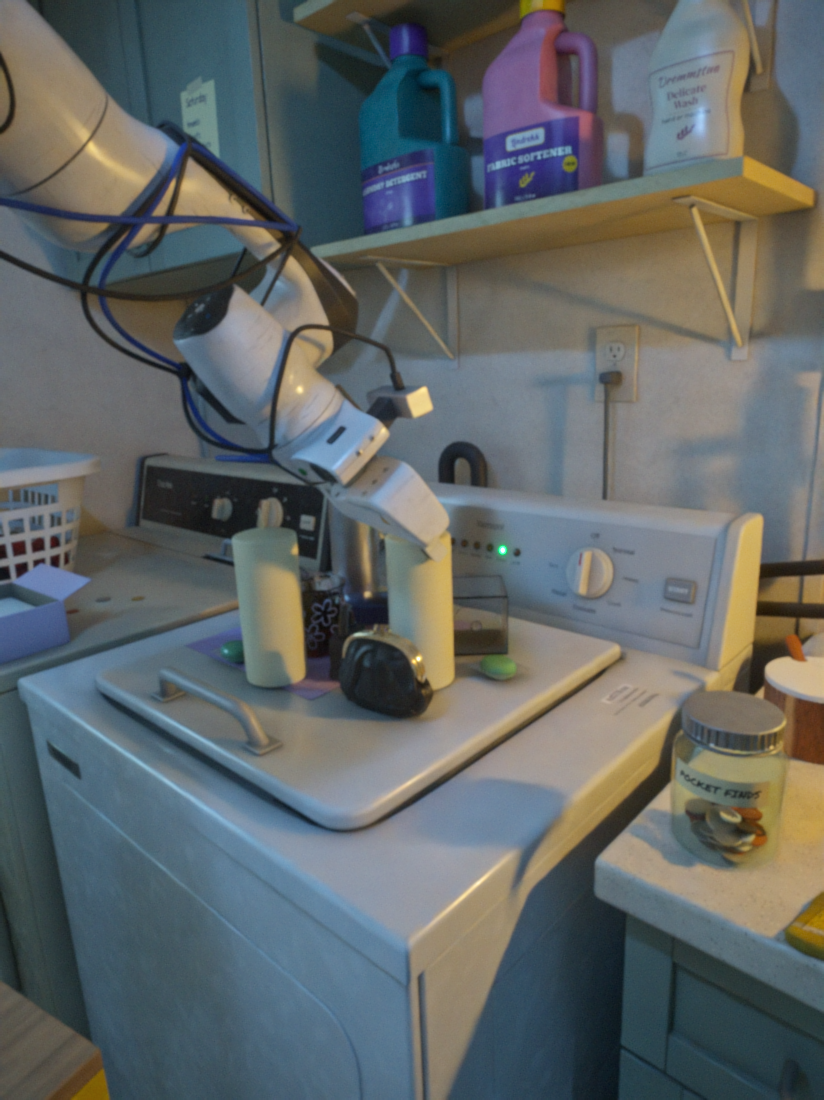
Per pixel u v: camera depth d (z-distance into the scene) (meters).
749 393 0.999
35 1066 0.429
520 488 1.293
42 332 1.620
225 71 1.122
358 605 0.973
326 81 1.167
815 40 0.864
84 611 1.175
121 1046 0.967
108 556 1.525
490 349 1.273
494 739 0.711
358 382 1.515
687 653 0.888
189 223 0.557
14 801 0.980
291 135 1.134
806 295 0.927
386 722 0.723
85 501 1.745
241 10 1.058
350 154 1.224
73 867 0.940
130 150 0.516
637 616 0.930
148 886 0.769
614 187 0.805
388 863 0.552
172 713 0.761
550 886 0.613
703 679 0.840
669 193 0.781
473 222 0.938
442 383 1.363
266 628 0.786
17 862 0.998
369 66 1.227
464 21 1.091
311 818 0.601
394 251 1.106
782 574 0.960
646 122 1.014
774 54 0.895
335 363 1.550
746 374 0.996
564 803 0.620
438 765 0.650
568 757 0.688
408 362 1.409
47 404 1.650
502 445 1.300
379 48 1.096
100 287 0.564
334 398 0.661
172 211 0.553
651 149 0.848
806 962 0.470
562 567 1.005
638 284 1.071
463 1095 0.555
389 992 0.502
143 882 0.777
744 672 0.930
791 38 0.879
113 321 0.598
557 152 0.904
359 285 1.453
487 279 1.246
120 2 1.256
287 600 0.788
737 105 0.802
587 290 1.127
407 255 1.152
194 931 0.710
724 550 0.859
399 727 0.712
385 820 0.605
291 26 1.106
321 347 0.716
